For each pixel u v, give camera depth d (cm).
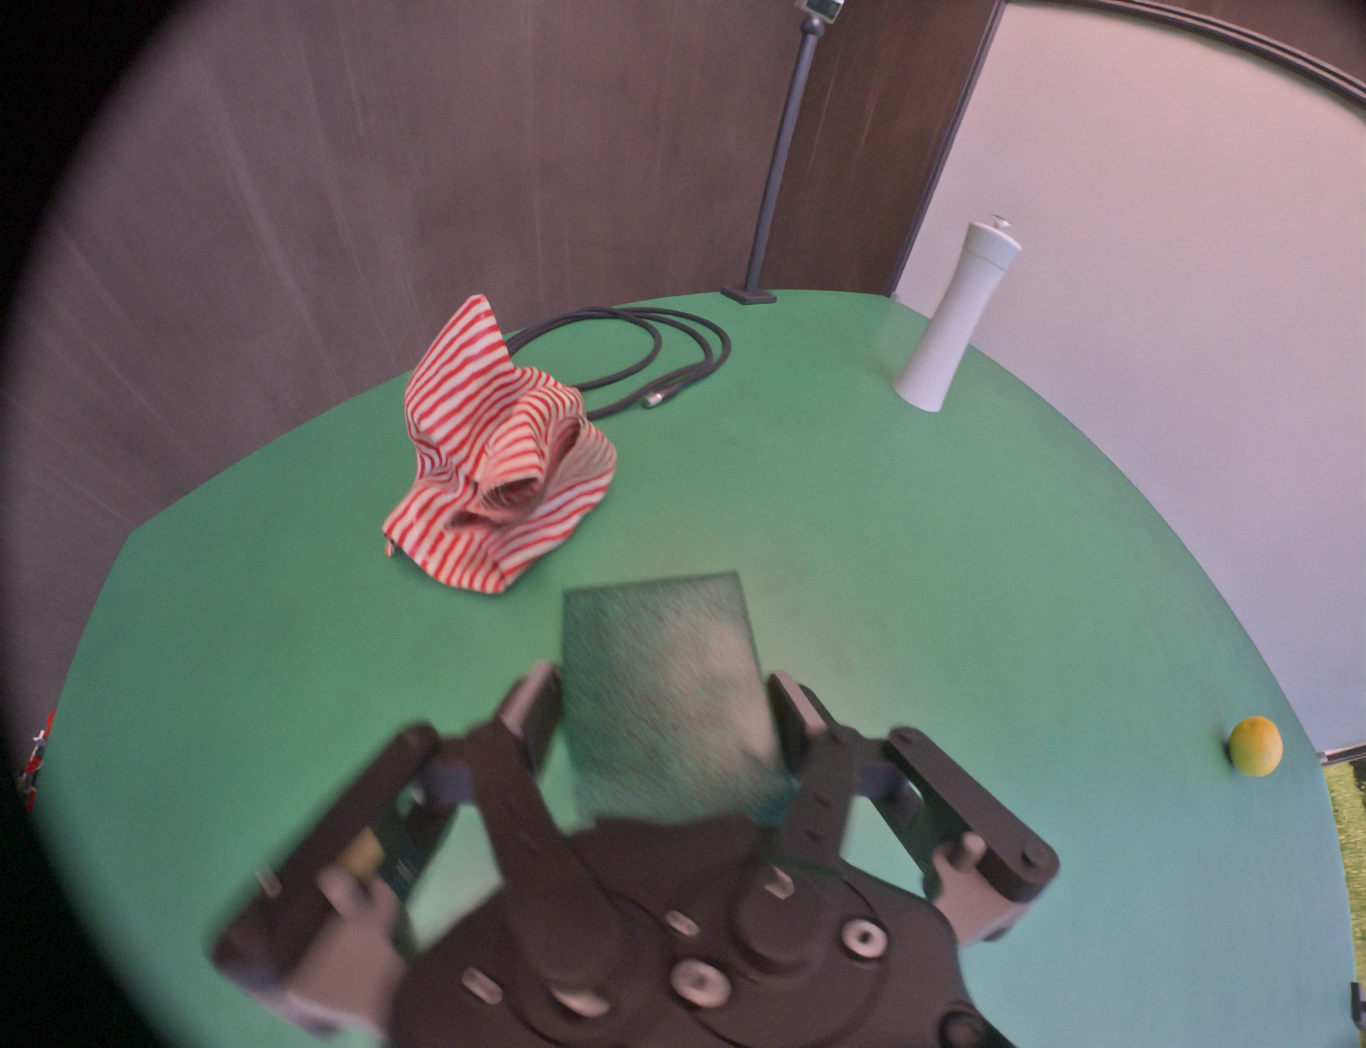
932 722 14.4
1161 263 25.4
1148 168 18.3
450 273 51.4
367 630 9.8
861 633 16.7
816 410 27.7
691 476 20.4
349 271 31.4
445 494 13.1
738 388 27.3
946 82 38.2
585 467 14.7
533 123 36.8
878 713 14.3
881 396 32.2
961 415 35.0
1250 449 24.9
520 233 57.2
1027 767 13.2
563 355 26.4
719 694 10.6
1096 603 22.2
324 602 9.3
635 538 17.1
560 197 56.5
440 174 32.5
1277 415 19.4
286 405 33.9
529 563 13.6
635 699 9.9
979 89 26.9
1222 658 23.1
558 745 10.6
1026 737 14.3
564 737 10.8
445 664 10.7
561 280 76.1
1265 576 26.3
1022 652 17.8
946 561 20.8
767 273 118.8
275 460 11.8
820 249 97.2
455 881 5.8
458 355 10.6
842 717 13.9
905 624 17.5
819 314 45.2
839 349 37.6
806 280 108.5
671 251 92.2
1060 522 27.8
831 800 5.4
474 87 22.6
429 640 11.0
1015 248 18.8
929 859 5.4
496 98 27.2
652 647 11.1
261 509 9.5
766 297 42.5
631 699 9.9
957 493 25.5
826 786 5.8
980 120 31.1
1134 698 16.9
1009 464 31.4
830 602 17.4
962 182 41.9
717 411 24.8
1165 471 39.7
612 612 11.6
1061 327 45.2
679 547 17.4
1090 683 17.2
